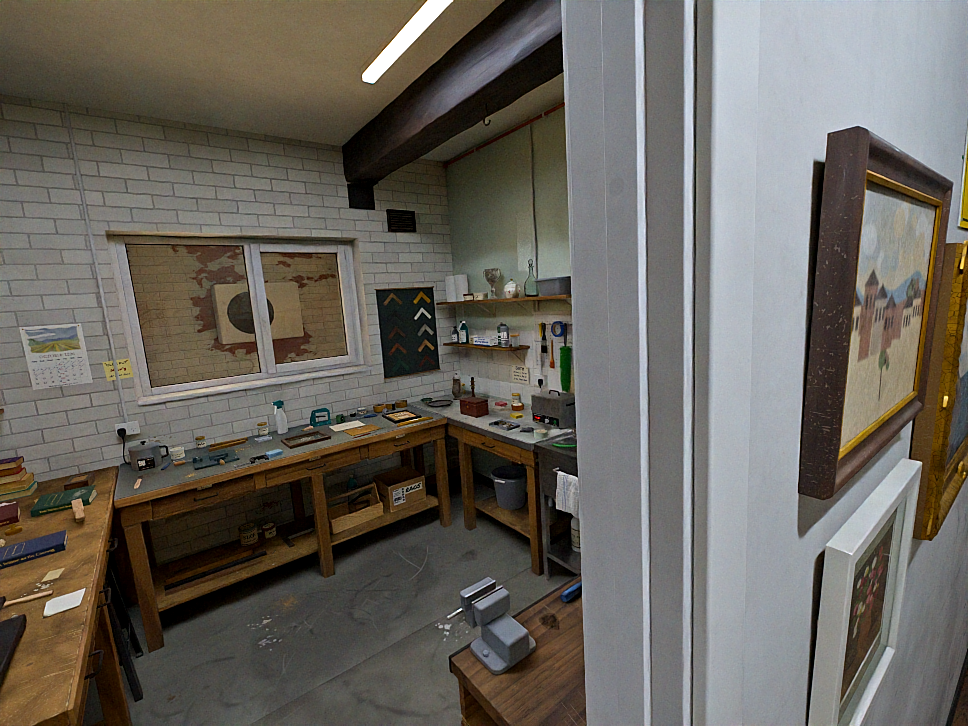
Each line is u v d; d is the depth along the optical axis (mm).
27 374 2549
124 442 2799
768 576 446
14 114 2437
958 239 969
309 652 2354
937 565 1185
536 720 945
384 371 3867
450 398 4097
